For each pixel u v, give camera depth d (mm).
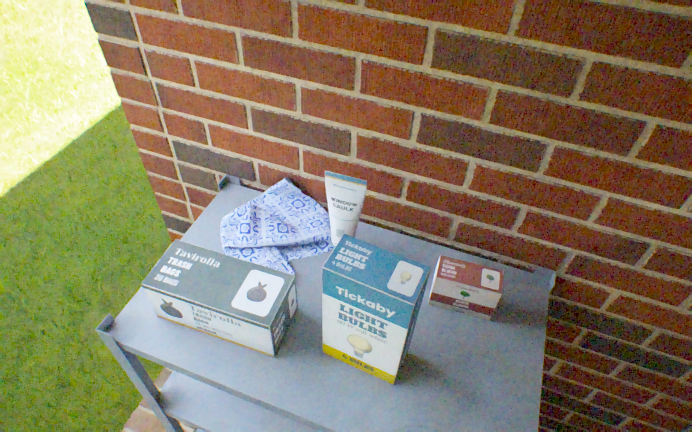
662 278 799
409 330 631
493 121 710
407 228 946
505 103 683
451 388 731
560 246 834
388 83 730
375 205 929
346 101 783
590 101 637
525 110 679
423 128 765
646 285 820
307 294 844
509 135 717
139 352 765
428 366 756
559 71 623
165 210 1229
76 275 2988
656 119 624
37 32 5573
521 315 828
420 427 688
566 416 1213
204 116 931
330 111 810
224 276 742
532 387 737
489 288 766
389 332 630
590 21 570
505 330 806
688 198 684
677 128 622
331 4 678
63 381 2485
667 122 621
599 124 654
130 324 789
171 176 1112
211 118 928
